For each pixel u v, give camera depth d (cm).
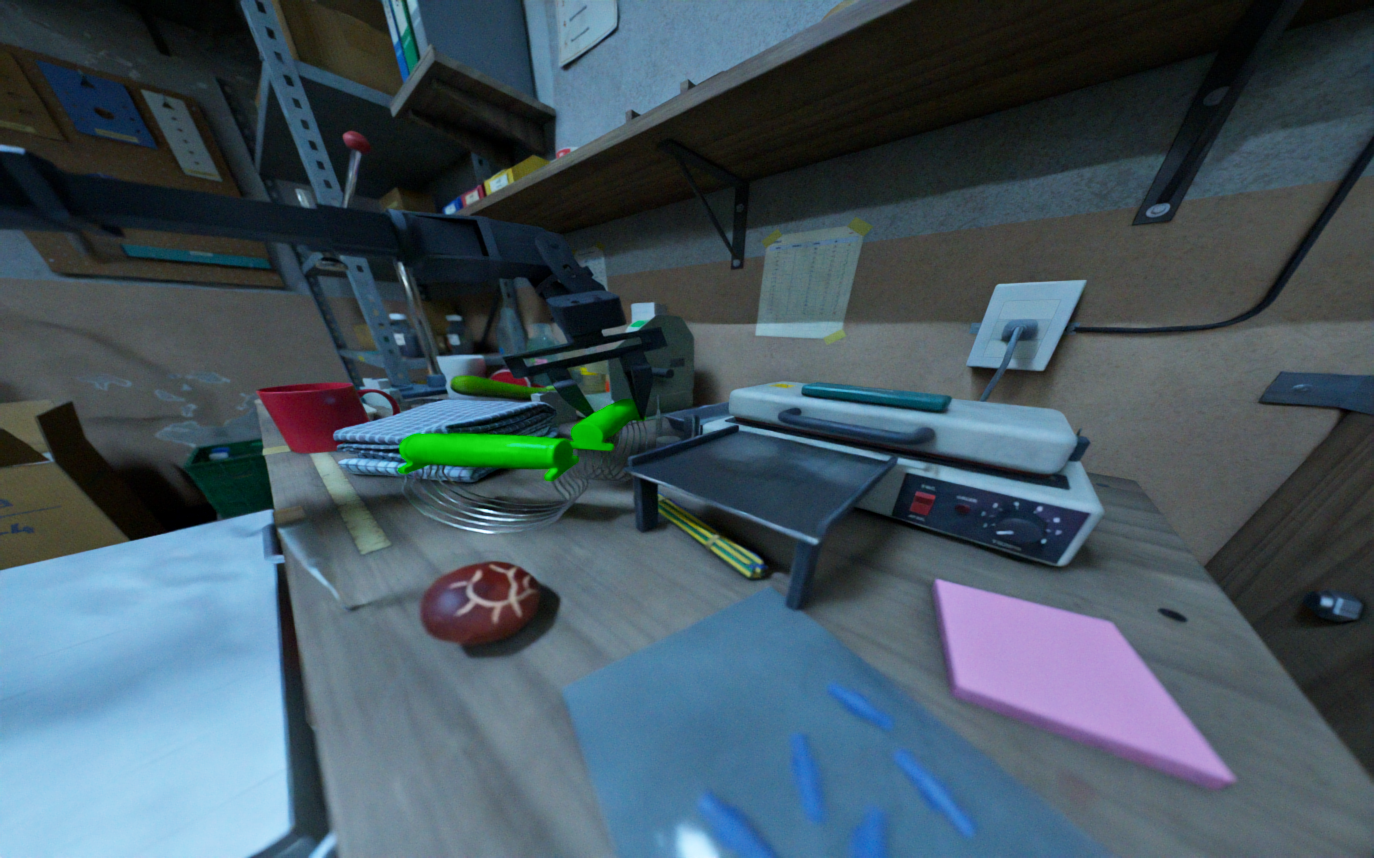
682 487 21.5
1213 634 18.4
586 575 22.0
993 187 38.3
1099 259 35.5
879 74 31.1
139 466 127.7
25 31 93.3
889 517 29.6
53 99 98.3
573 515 29.1
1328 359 29.7
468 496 32.1
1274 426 32.5
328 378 156.1
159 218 18.4
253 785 17.9
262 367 141.3
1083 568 23.5
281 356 144.0
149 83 107.2
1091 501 21.1
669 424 58.1
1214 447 35.1
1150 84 30.4
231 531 39.9
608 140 44.0
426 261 26.4
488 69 67.6
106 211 17.4
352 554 23.7
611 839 10.6
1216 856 10.5
